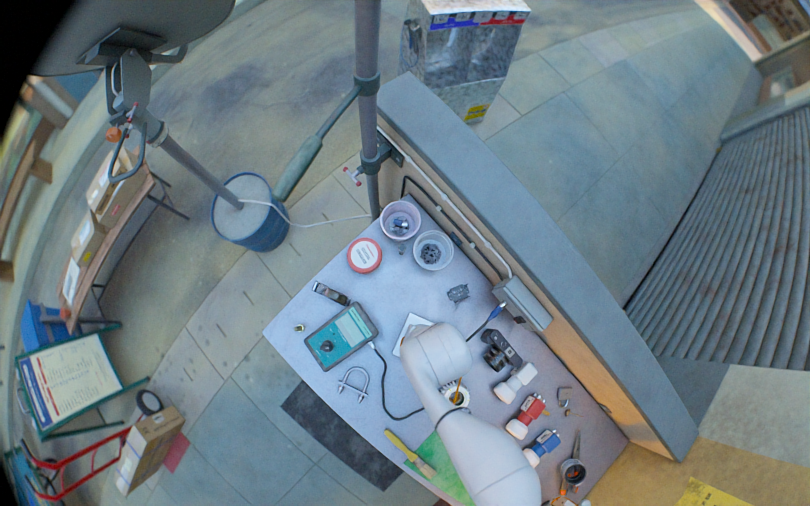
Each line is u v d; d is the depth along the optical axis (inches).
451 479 31.04
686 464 28.87
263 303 52.20
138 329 41.18
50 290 25.18
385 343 29.98
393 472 57.83
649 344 57.59
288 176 12.99
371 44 11.42
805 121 52.71
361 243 28.34
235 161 50.24
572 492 34.87
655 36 96.00
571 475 35.49
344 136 57.86
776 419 22.45
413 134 22.14
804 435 17.87
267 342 52.11
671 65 96.03
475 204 23.35
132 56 7.36
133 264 40.95
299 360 27.34
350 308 26.94
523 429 31.26
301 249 54.93
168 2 5.71
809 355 25.13
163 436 35.59
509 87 69.97
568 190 72.90
